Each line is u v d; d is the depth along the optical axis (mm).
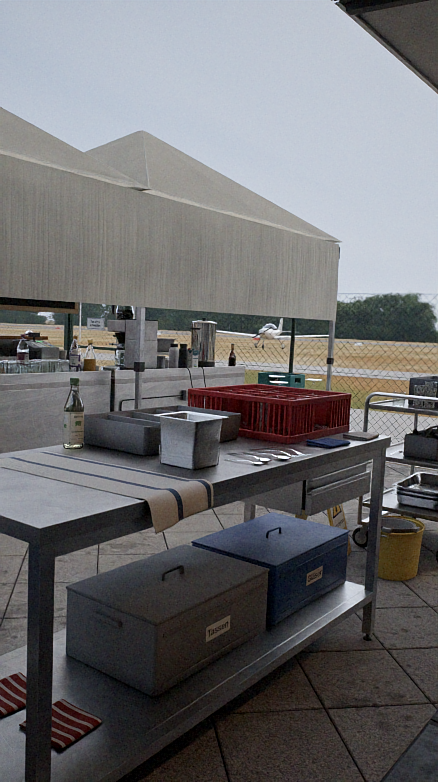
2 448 4128
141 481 1797
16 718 1824
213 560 2459
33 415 4291
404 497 4071
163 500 1646
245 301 5631
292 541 2720
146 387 5108
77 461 2014
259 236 5723
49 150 4216
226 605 2195
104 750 1703
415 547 3578
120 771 1650
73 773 1612
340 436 2734
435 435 4062
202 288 5153
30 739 1441
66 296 4116
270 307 5934
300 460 2200
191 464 1971
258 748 2091
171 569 2269
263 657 2220
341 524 3917
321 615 2568
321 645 2795
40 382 4313
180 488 1718
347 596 2764
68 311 4273
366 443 2601
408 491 4058
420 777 1977
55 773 1609
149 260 4657
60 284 4070
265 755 2059
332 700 2382
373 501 2799
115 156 5920
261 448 2383
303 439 2570
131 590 2151
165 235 4779
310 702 2362
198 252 5082
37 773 1437
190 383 5524
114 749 1709
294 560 2539
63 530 1417
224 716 2256
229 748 2085
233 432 2513
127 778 1928
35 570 1401
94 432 2278
